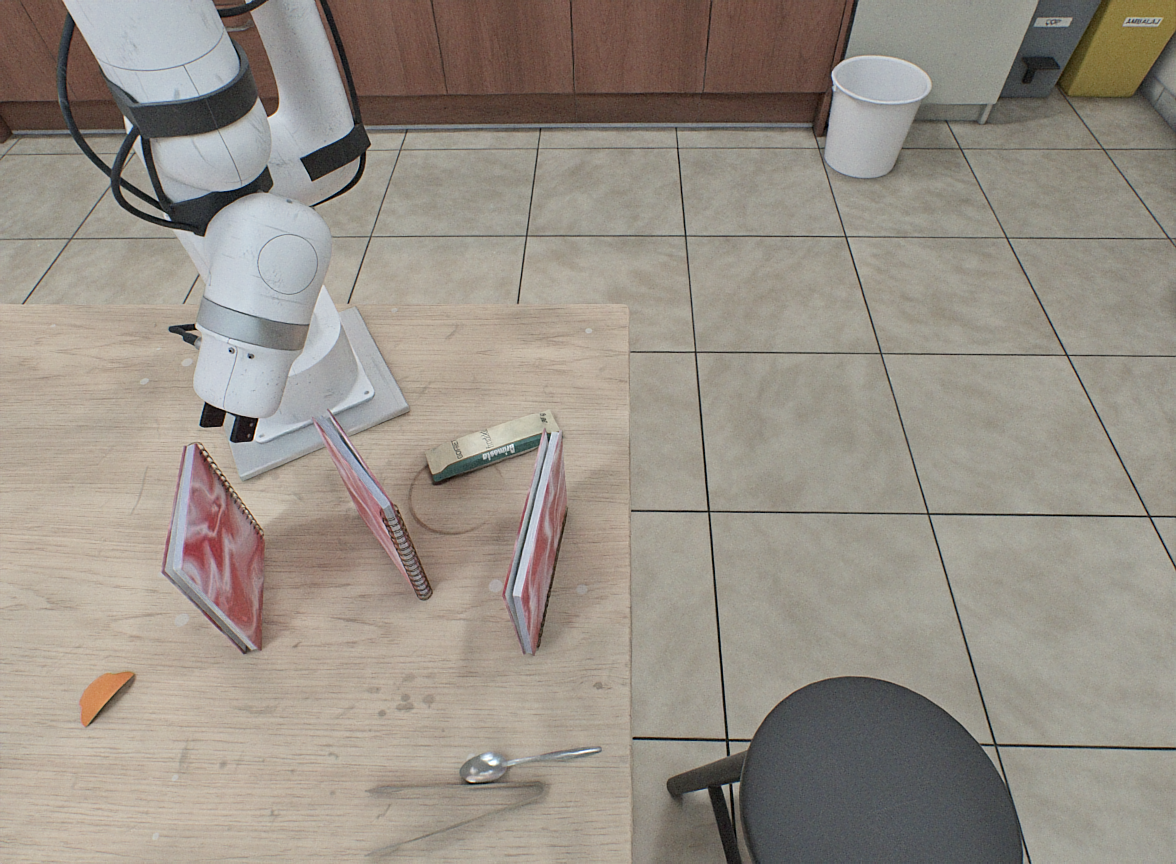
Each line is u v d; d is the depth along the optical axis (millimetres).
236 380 547
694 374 1785
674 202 2215
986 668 1326
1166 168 2271
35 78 2347
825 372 1779
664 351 1837
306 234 537
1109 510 1522
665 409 1720
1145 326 1849
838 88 2133
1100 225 2104
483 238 2131
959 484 1571
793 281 1984
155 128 458
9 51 2281
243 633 610
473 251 2096
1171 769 1213
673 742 1263
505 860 536
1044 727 1260
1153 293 1923
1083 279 1963
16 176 2404
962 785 804
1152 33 2358
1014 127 2434
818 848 771
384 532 614
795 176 2285
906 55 2265
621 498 728
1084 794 1194
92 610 667
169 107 449
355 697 613
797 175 2289
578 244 2102
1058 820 1172
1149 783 1201
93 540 713
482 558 691
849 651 1353
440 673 624
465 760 580
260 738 594
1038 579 1431
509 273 2032
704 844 1166
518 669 625
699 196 2231
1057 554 1463
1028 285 1953
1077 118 2461
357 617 657
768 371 1785
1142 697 1287
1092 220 2119
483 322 886
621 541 698
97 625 658
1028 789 1201
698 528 1522
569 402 806
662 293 1966
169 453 776
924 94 2070
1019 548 1473
